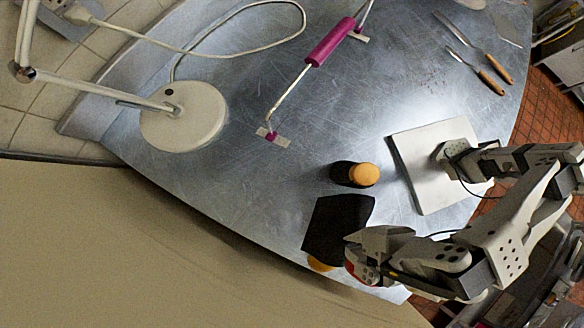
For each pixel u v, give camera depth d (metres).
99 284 0.150
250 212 0.363
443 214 0.366
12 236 0.119
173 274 0.236
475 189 0.354
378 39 0.401
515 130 1.322
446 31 0.409
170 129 0.355
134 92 0.373
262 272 0.374
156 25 0.295
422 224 0.364
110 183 0.367
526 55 0.412
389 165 0.374
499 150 0.209
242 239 0.494
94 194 0.294
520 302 0.850
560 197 0.114
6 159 0.192
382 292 0.350
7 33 0.118
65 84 0.142
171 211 0.425
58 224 0.182
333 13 0.407
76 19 0.160
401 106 0.385
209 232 0.432
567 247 1.011
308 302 0.332
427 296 0.135
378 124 0.381
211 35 0.397
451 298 0.113
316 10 0.407
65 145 0.316
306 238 0.357
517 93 0.396
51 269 0.125
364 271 0.184
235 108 0.381
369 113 0.383
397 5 0.414
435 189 0.354
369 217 0.362
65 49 0.207
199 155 0.372
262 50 0.394
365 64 0.393
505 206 0.121
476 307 0.973
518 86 0.399
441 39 0.406
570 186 0.111
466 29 0.413
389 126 0.381
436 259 0.115
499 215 0.117
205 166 0.370
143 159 0.370
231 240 0.453
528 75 1.385
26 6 0.072
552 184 0.117
